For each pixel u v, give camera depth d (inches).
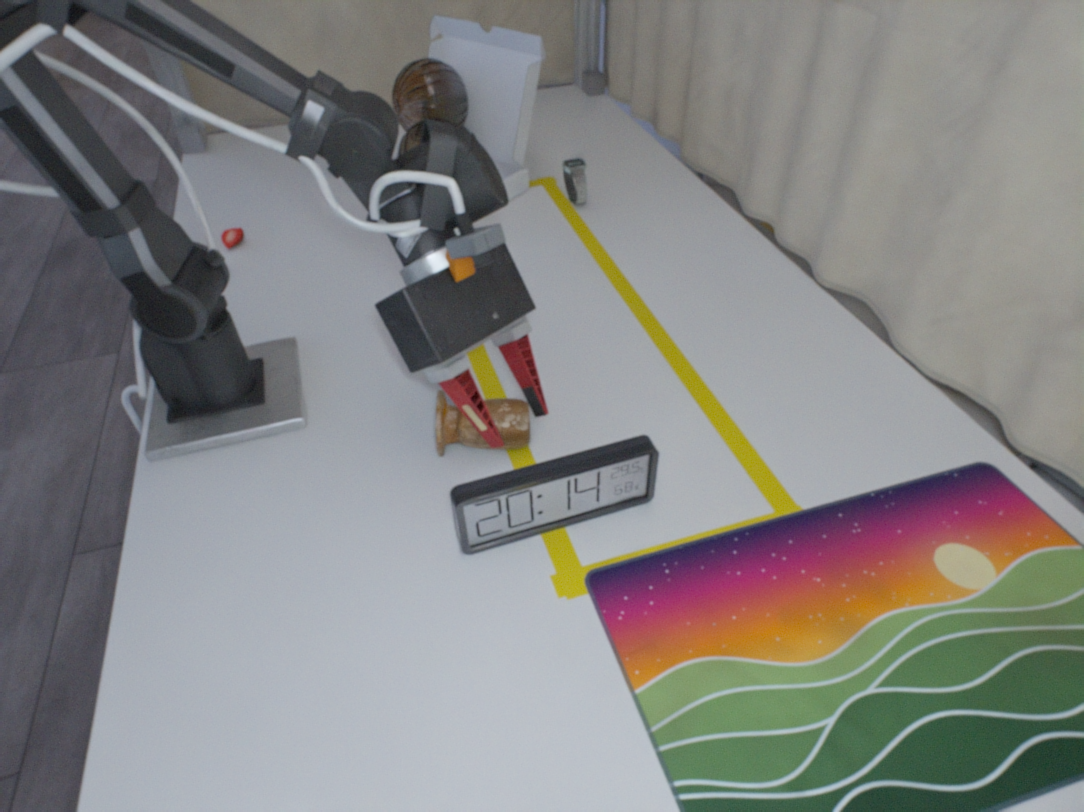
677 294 34.79
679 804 17.91
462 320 24.12
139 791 18.73
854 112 30.85
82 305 88.34
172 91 48.36
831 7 30.88
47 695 51.19
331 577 23.32
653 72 48.58
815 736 19.02
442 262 23.84
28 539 61.61
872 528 23.93
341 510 25.40
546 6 53.81
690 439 27.40
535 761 18.84
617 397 29.35
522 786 18.40
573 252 38.11
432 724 19.65
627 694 20.07
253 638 21.81
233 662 21.25
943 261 27.55
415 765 18.88
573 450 27.18
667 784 18.32
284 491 26.18
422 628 21.82
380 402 29.65
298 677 20.82
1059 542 23.31
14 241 100.87
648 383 29.93
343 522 25.00
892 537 23.64
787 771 18.41
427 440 27.88
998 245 25.27
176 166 27.01
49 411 73.85
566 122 51.63
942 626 21.25
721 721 19.38
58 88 22.18
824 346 31.34
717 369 30.45
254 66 20.72
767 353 31.13
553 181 44.55
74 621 55.49
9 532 62.26
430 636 21.61
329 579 23.26
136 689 20.78
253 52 21.01
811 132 33.73
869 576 22.57
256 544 24.43
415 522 24.87
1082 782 18.15
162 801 18.53
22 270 94.96
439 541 24.23
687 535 24.04
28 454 69.29
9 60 19.19
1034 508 24.35
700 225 39.75
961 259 26.74
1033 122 23.03
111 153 23.65
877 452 26.56
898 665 20.40
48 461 68.48
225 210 43.10
